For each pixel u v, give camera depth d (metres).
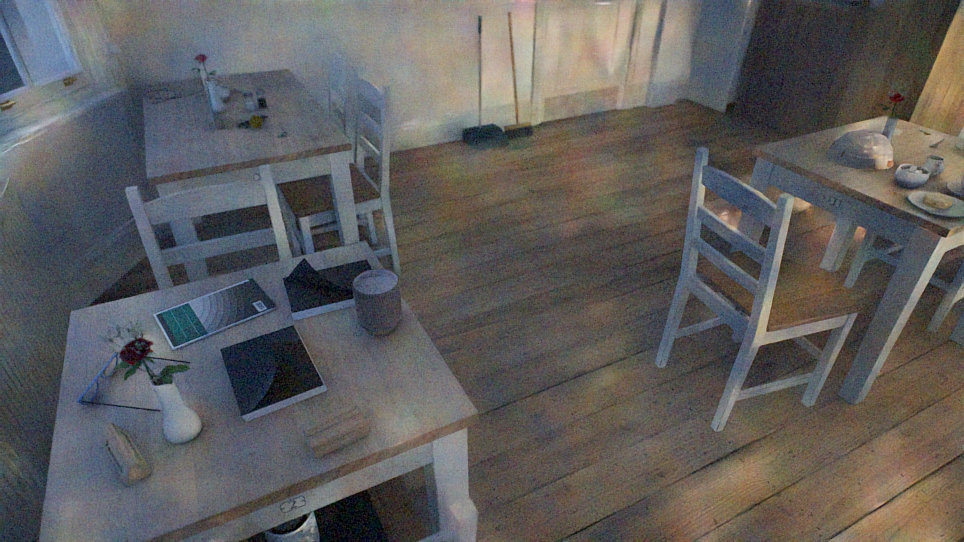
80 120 2.459
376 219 3.221
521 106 4.340
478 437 1.945
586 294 2.629
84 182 2.505
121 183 2.720
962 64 3.565
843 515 1.707
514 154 4.002
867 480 1.807
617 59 4.554
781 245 1.539
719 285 1.903
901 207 1.734
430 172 3.748
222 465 0.958
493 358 2.272
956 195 1.802
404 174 3.723
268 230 1.687
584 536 1.651
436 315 2.499
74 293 2.470
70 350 1.195
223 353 1.161
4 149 2.057
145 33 3.057
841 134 2.245
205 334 1.231
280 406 1.059
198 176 1.974
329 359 1.174
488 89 4.161
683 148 4.115
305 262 1.287
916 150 2.110
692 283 1.982
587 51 4.388
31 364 1.714
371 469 1.034
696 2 4.624
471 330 2.415
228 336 1.233
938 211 1.697
